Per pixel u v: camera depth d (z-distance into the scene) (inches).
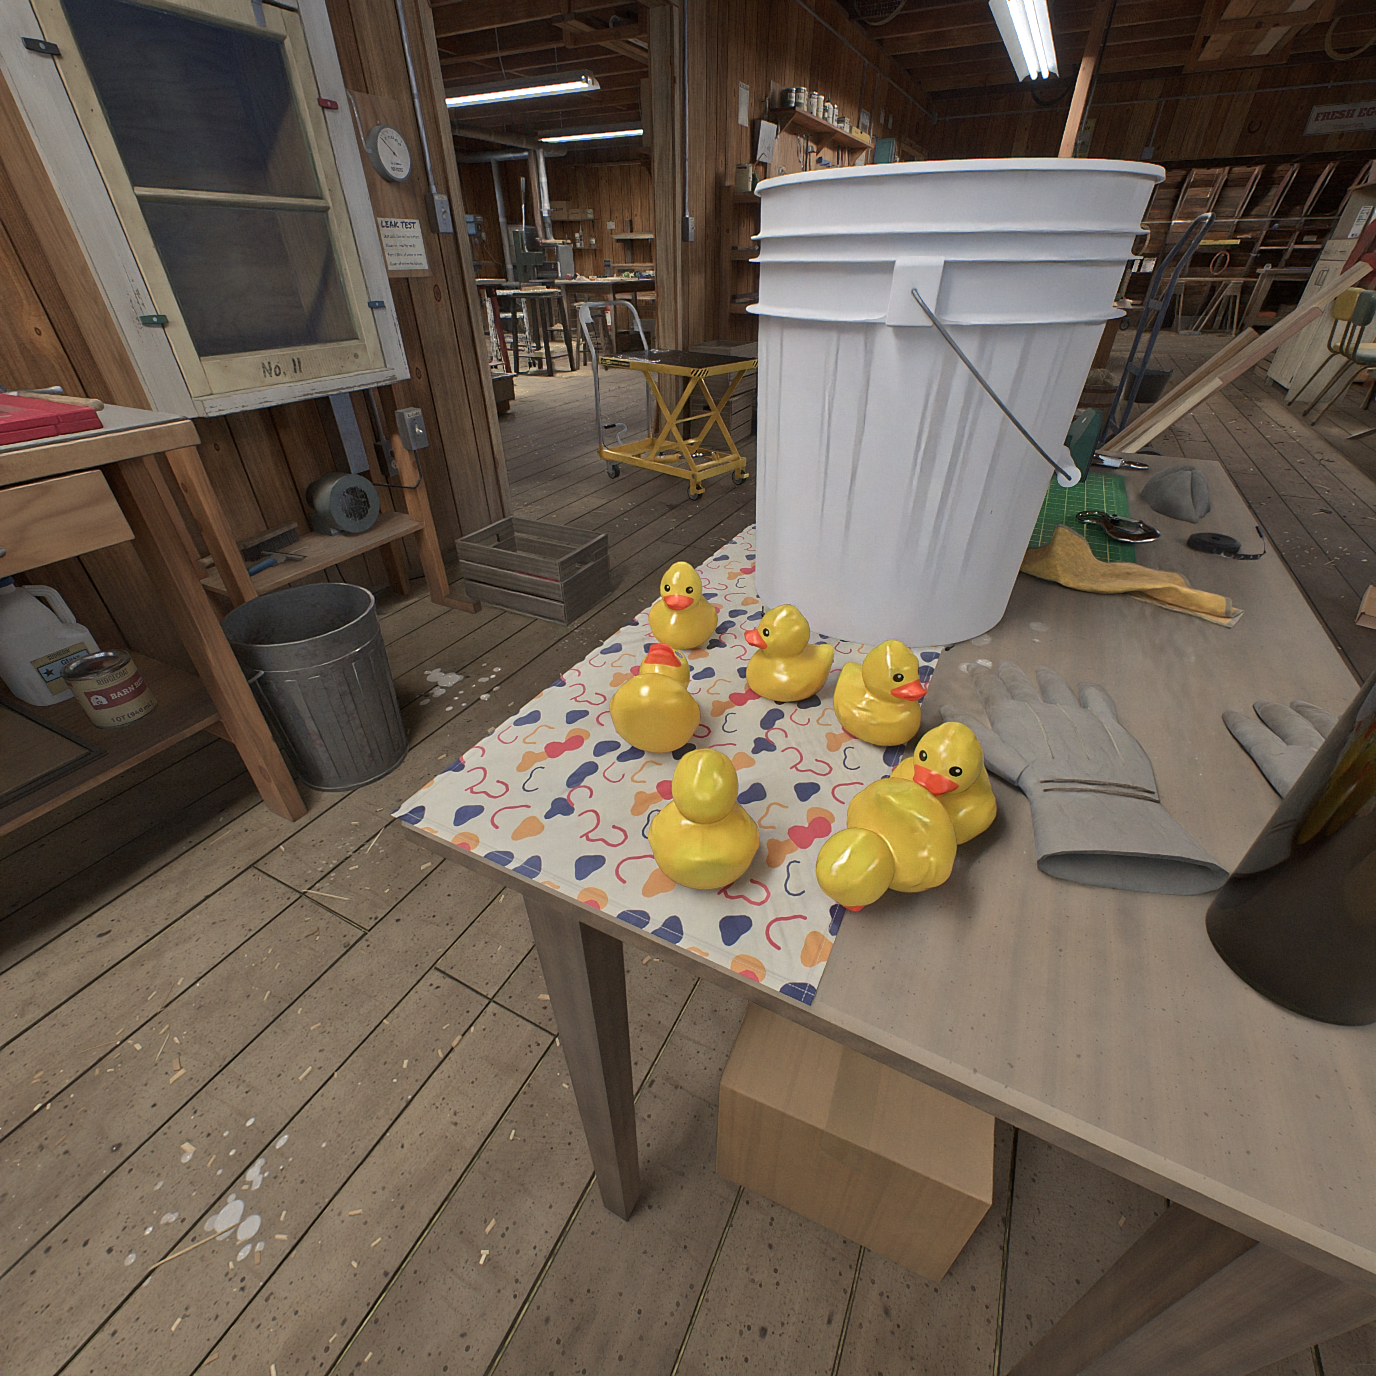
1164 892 14.71
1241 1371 15.36
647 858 15.60
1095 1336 18.75
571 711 20.67
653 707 17.03
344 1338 30.32
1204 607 25.61
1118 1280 18.25
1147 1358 17.01
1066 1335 20.79
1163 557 30.99
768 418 22.88
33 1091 39.44
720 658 23.35
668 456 142.78
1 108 50.15
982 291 17.24
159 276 54.59
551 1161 36.19
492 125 358.17
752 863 15.46
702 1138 37.08
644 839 16.11
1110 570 28.94
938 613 23.11
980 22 204.76
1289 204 377.21
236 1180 35.66
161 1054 41.21
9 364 58.78
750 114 163.03
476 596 93.48
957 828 15.17
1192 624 25.39
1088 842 14.58
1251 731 18.39
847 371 19.38
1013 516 21.70
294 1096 39.07
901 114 271.85
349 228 67.45
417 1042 41.69
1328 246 217.21
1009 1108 11.32
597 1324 30.68
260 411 78.46
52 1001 44.15
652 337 338.81
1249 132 275.88
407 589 97.01
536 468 154.82
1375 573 101.59
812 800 17.23
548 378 269.67
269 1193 35.04
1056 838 14.88
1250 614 26.06
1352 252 194.97
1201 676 22.27
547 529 95.90
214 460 75.37
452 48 232.83
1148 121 287.53
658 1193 34.92
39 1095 39.25
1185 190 387.14
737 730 19.80
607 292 286.96
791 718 20.30
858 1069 30.33
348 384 70.10
